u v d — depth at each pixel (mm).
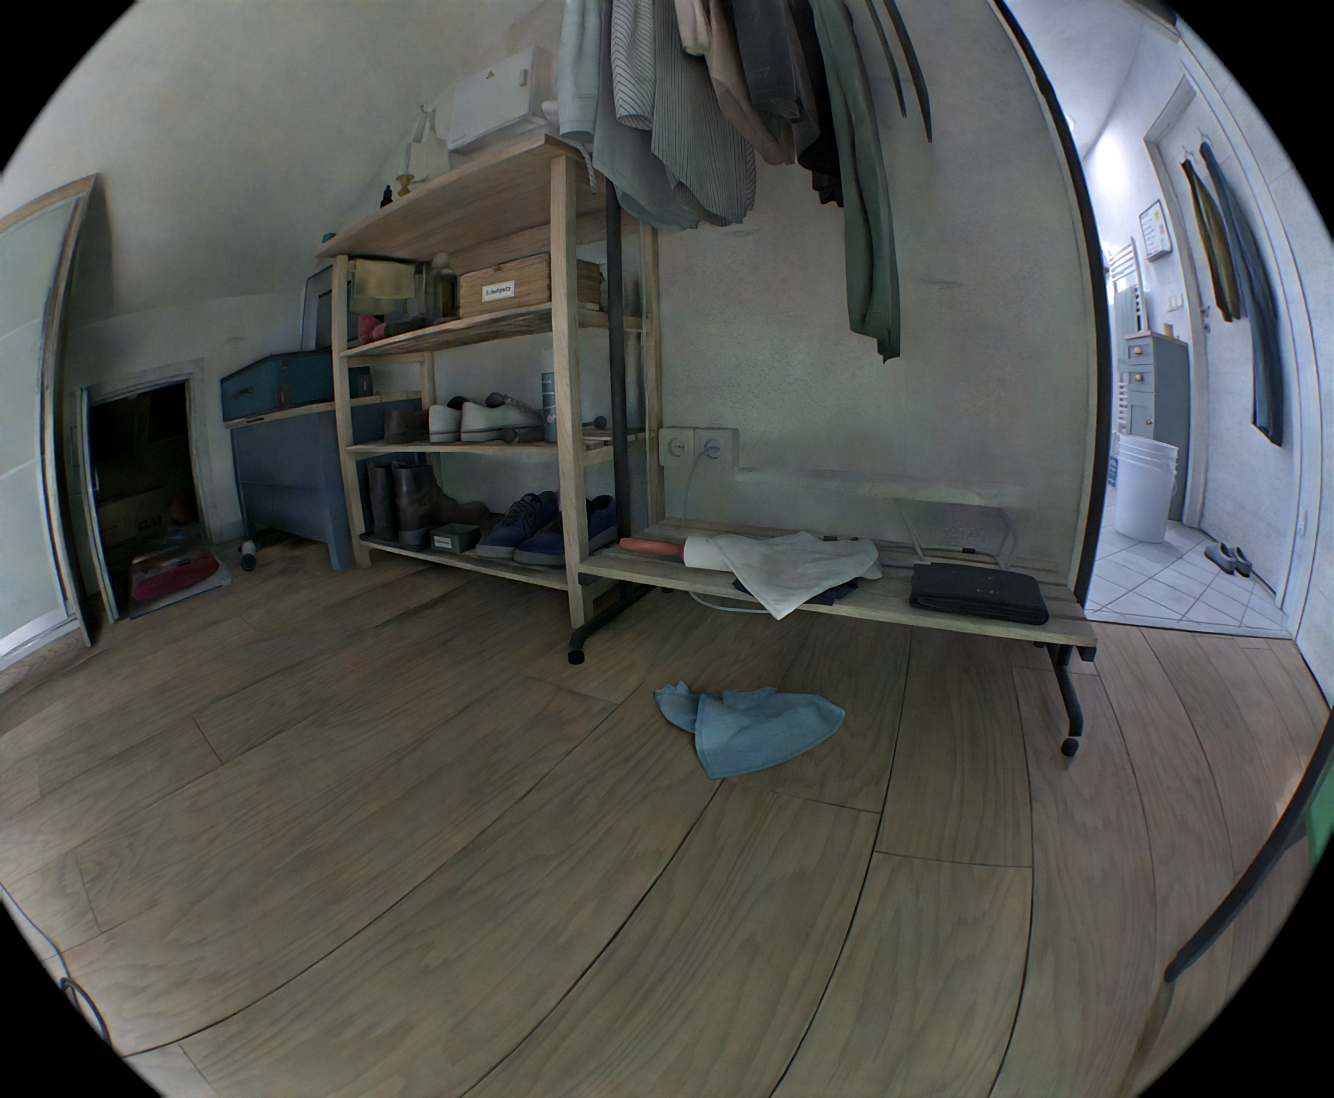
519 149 697
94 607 942
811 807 524
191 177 776
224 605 1053
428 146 1192
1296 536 493
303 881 376
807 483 798
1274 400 598
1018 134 602
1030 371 772
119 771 405
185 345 1322
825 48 398
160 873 283
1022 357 773
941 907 353
